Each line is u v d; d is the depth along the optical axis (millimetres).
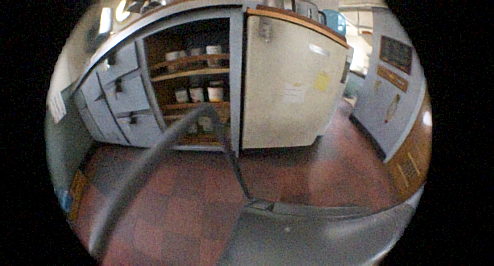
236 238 113
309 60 365
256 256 85
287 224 151
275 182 652
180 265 214
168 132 109
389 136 509
